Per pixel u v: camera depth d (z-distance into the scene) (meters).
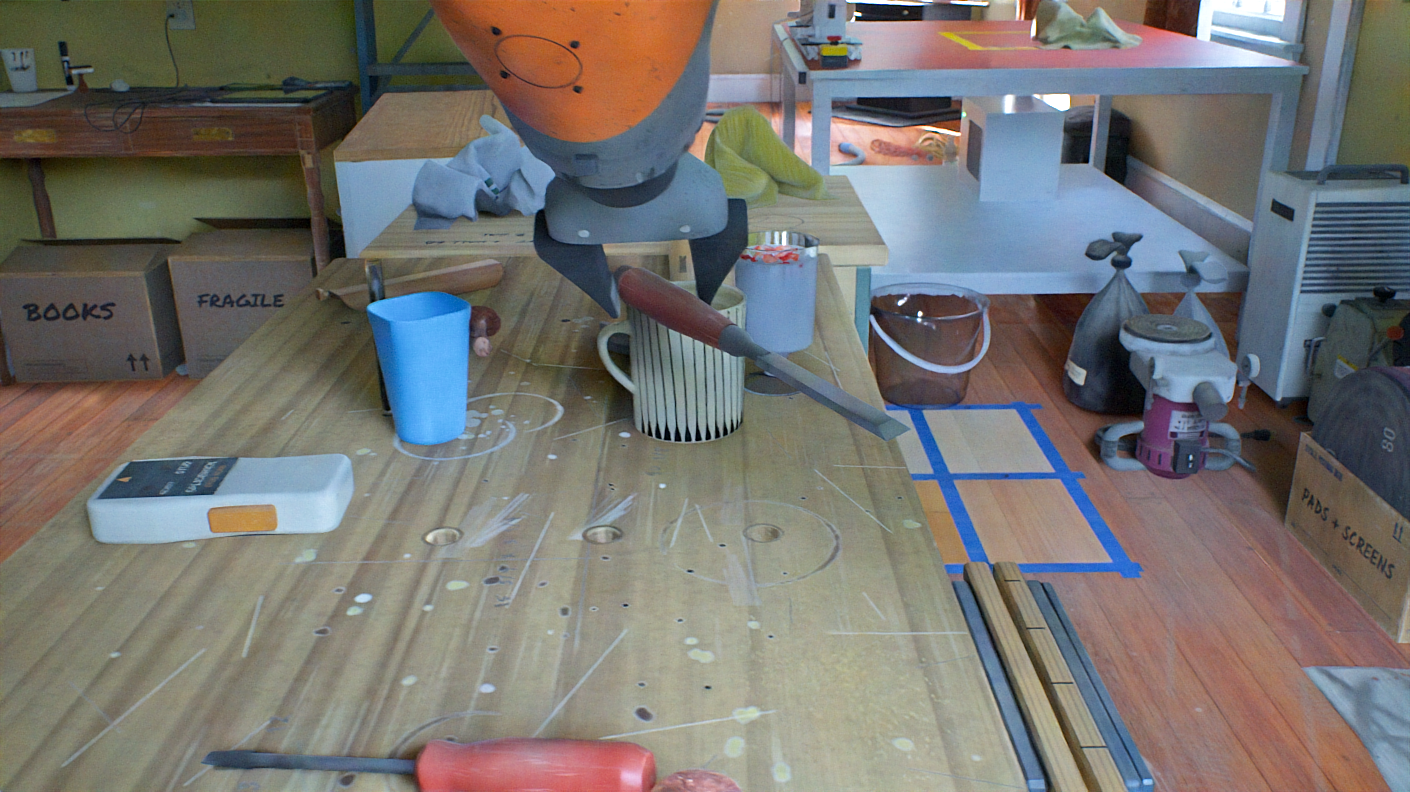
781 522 0.762
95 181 3.509
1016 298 3.944
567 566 0.713
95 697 0.596
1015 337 3.577
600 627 0.651
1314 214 2.827
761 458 0.853
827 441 0.880
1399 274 2.877
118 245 3.320
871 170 4.763
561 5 0.456
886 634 0.641
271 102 3.025
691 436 0.875
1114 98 5.482
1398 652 2.029
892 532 0.748
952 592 0.681
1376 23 3.336
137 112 2.989
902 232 3.811
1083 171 4.699
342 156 2.148
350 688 0.601
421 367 0.845
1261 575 2.270
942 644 0.632
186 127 3.020
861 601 0.673
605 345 0.871
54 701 0.593
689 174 0.658
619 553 0.727
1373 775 1.739
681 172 0.655
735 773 0.538
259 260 3.182
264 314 3.236
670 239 0.687
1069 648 0.634
